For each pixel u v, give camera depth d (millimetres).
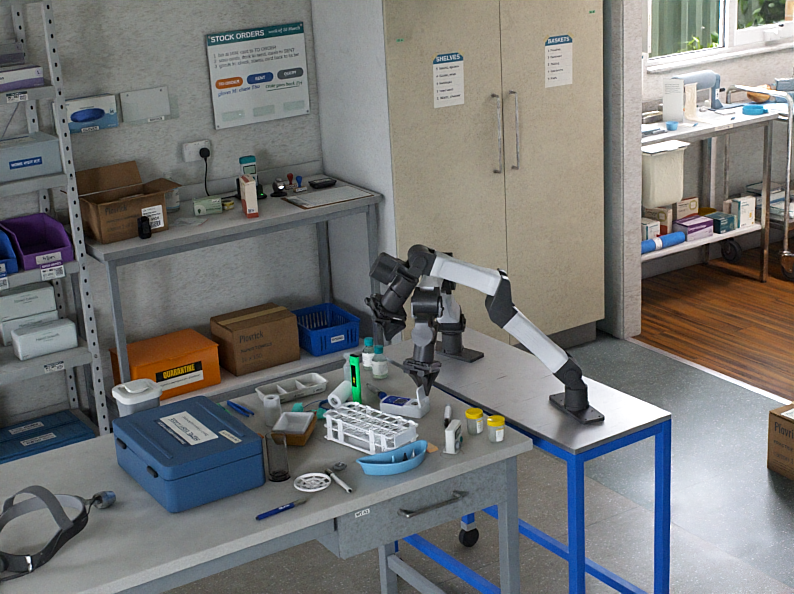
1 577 2933
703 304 6695
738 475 4931
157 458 3170
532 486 4943
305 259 5995
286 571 4467
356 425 3416
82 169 5341
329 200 5447
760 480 4884
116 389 3545
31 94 4740
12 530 3136
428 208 5548
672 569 4338
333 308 5906
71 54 5204
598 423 3543
